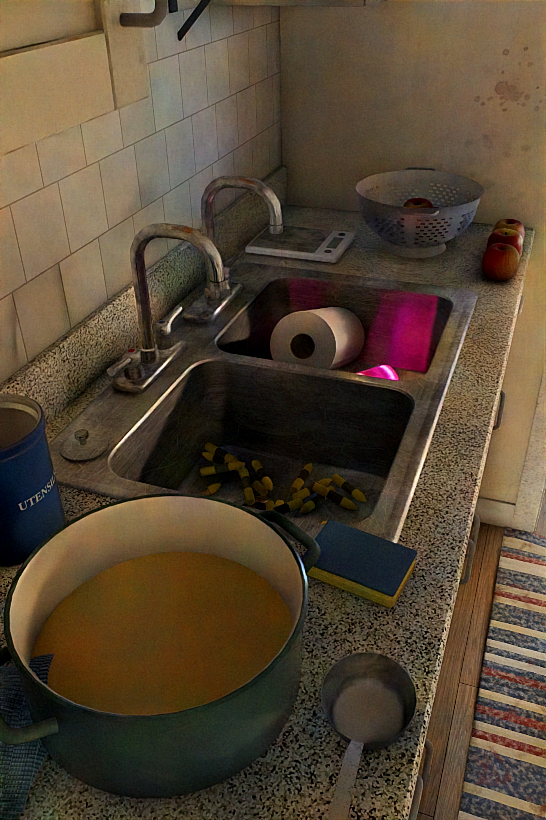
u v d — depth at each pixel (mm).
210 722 577
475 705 1724
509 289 1460
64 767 630
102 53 562
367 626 772
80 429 1034
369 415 1198
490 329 1321
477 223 1778
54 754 631
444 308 1441
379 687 695
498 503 2184
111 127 1139
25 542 844
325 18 1665
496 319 1353
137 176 1235
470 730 1671
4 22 472
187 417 1237
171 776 600
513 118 1640
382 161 1789
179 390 1198
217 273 1070
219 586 767
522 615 1936
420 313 1475
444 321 1447
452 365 1210
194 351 1270
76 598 757
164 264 1349
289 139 1839
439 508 924
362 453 1237
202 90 1399
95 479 982
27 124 498
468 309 1381
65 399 1126
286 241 1650
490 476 2158
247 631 718
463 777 1580
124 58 590
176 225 1060
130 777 598
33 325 1044
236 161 1605
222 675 676
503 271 1473
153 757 583
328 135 1801
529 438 2033
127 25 576
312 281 1523
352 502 1179
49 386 1082
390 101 1710
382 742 621
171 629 722
